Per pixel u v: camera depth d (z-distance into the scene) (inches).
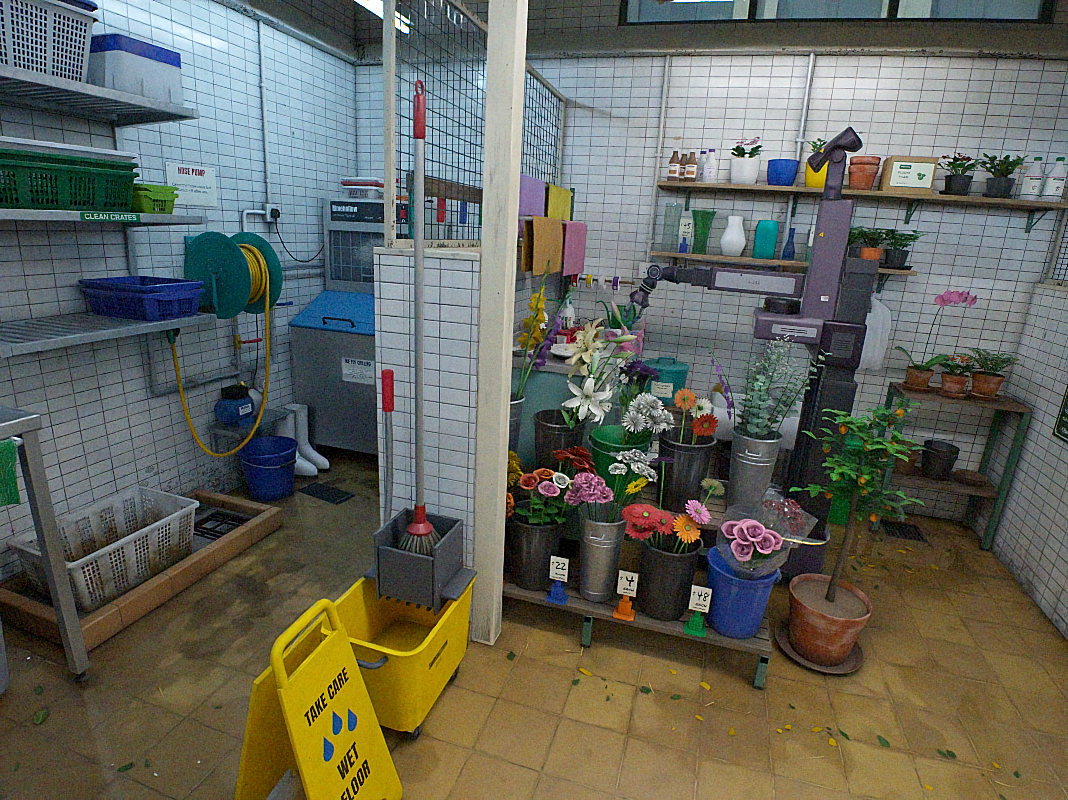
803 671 74.50
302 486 119.10
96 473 87.40
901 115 104.85
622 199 123.87
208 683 66.63
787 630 82.43
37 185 61.38
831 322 80.59
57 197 63.70
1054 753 62.26
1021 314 107.11
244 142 106.23
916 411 117.16
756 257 113.64
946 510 120.21
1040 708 68.96
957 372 113.03
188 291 81.55
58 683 64.43
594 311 132.02
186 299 82.20
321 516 107.44
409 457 72.03
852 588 78.93
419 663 55.99
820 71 106.93
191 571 84.06
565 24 118.06
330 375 123.09
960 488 107.10
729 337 124.64
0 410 57.38
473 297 63.97
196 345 102.57
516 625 80.80
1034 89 97.58
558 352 91.87
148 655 70.11
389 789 52.71
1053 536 89.54
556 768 58.89
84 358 83.33
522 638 78.23
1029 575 94.44
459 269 63.61
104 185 68.31
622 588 73.96
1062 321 94.93
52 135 74.51
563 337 106.02
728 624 71.04
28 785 52.05
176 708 62.71
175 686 65.74
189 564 83.62
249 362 115.55
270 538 98.80
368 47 128.65
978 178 103.70
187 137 94.53
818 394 85.99
